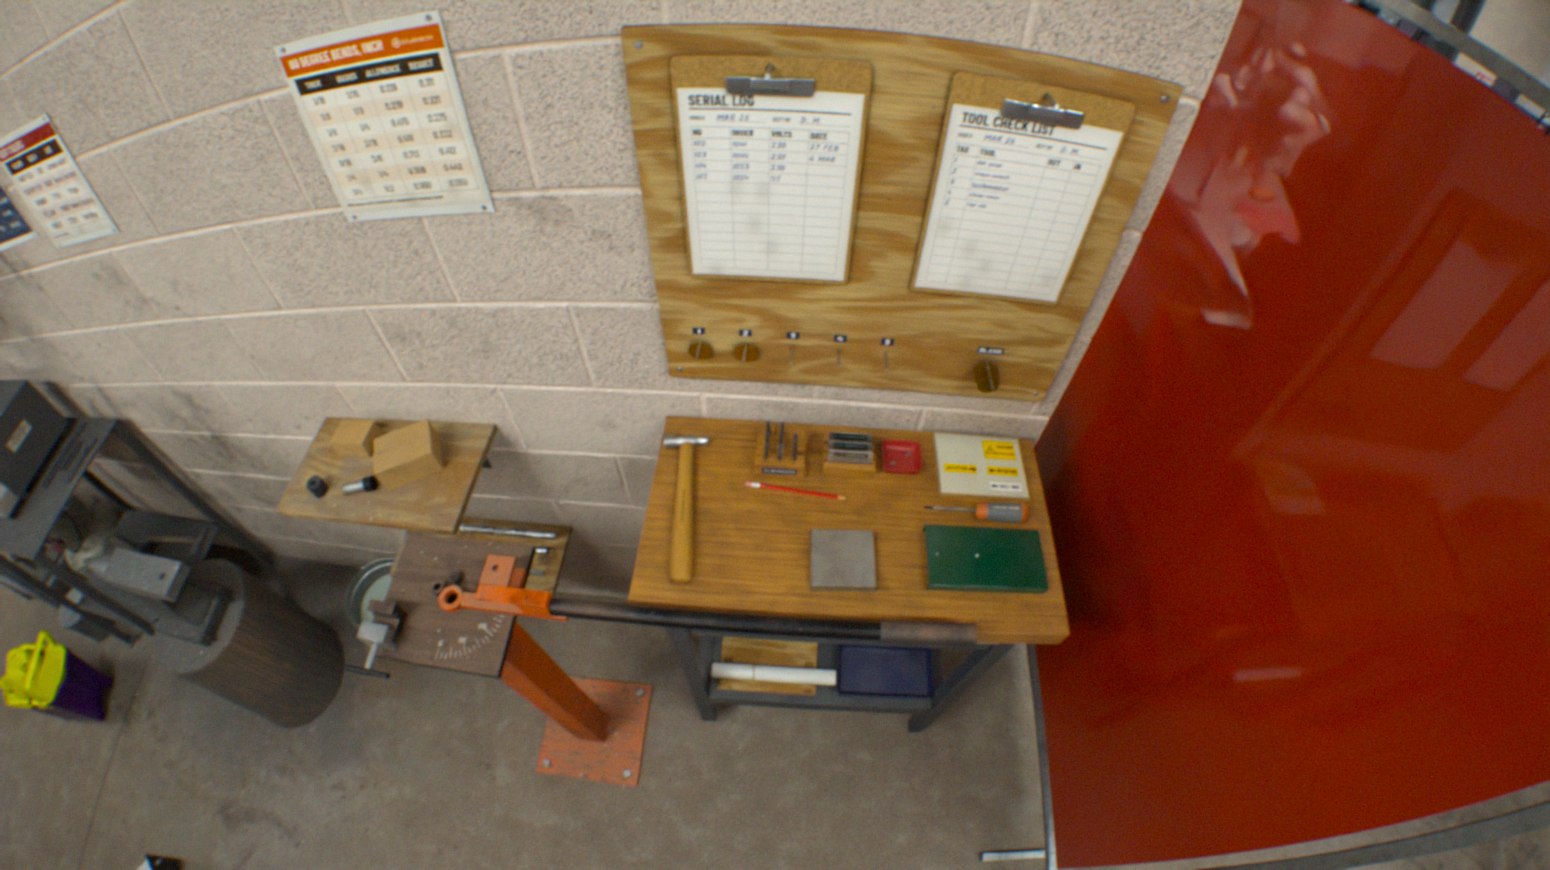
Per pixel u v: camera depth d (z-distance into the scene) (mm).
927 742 1650
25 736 1365
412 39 573
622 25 581
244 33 530
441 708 1661
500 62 611
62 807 1258
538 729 1646
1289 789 615
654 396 1106
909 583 942
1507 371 364
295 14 525
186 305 922
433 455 1085
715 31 574
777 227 778
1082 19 530
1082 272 795
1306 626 642
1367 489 558
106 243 776
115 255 805
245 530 1791
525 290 910
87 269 821
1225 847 711
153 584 1033
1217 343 872
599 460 1284
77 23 443
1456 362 427
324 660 1620
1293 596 674
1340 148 561
